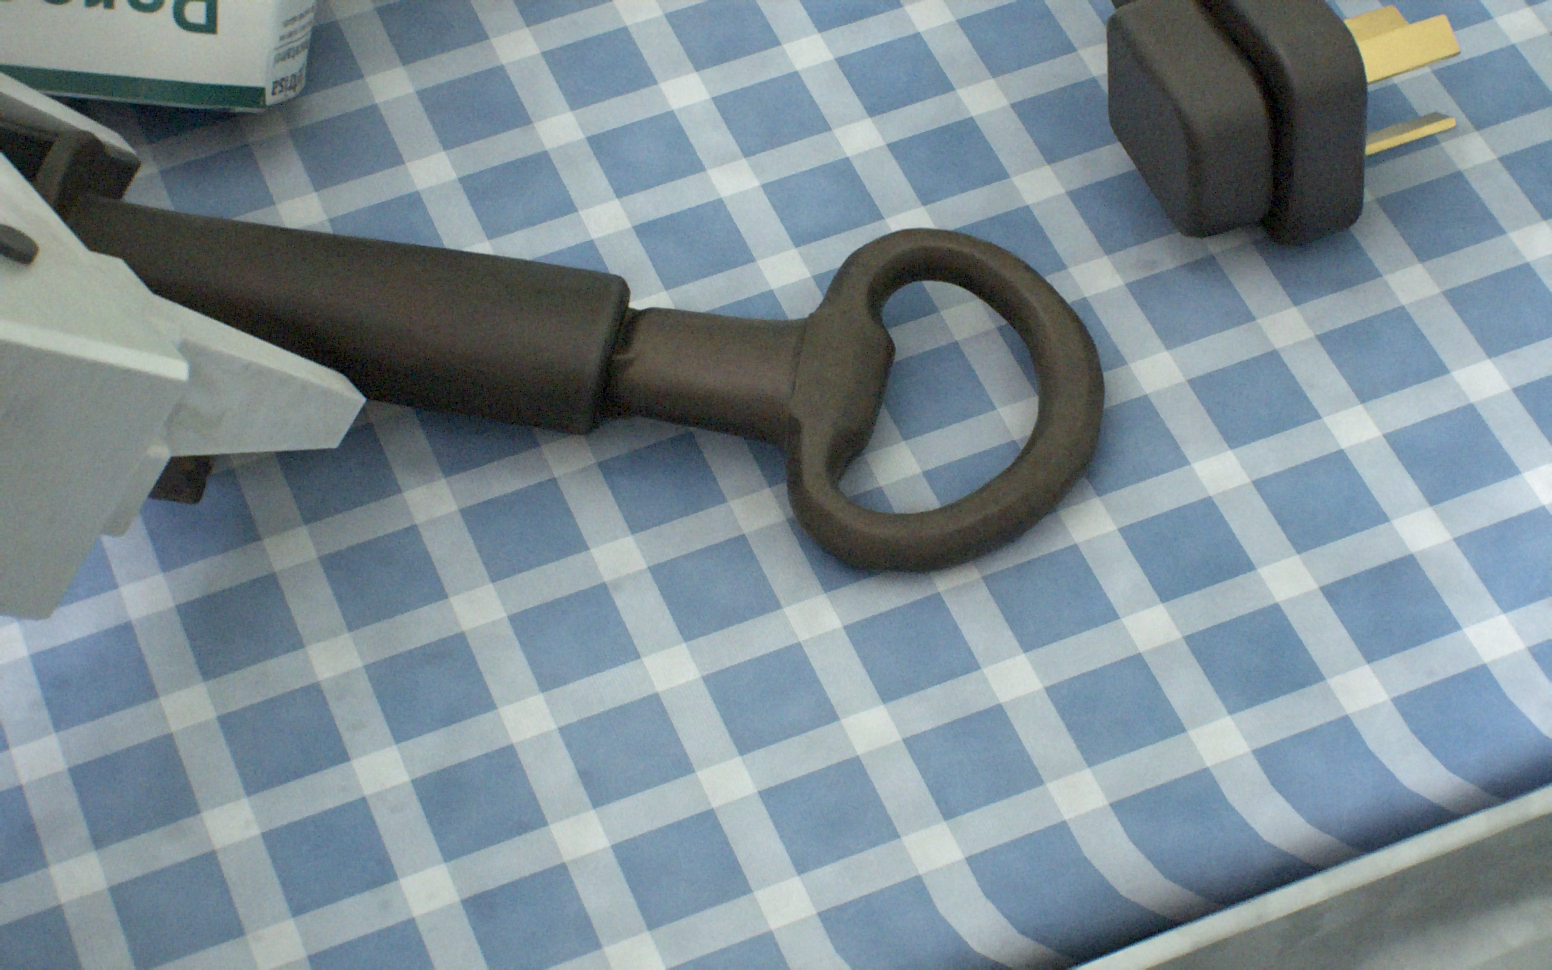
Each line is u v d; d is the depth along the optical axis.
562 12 0.580
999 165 0.555
